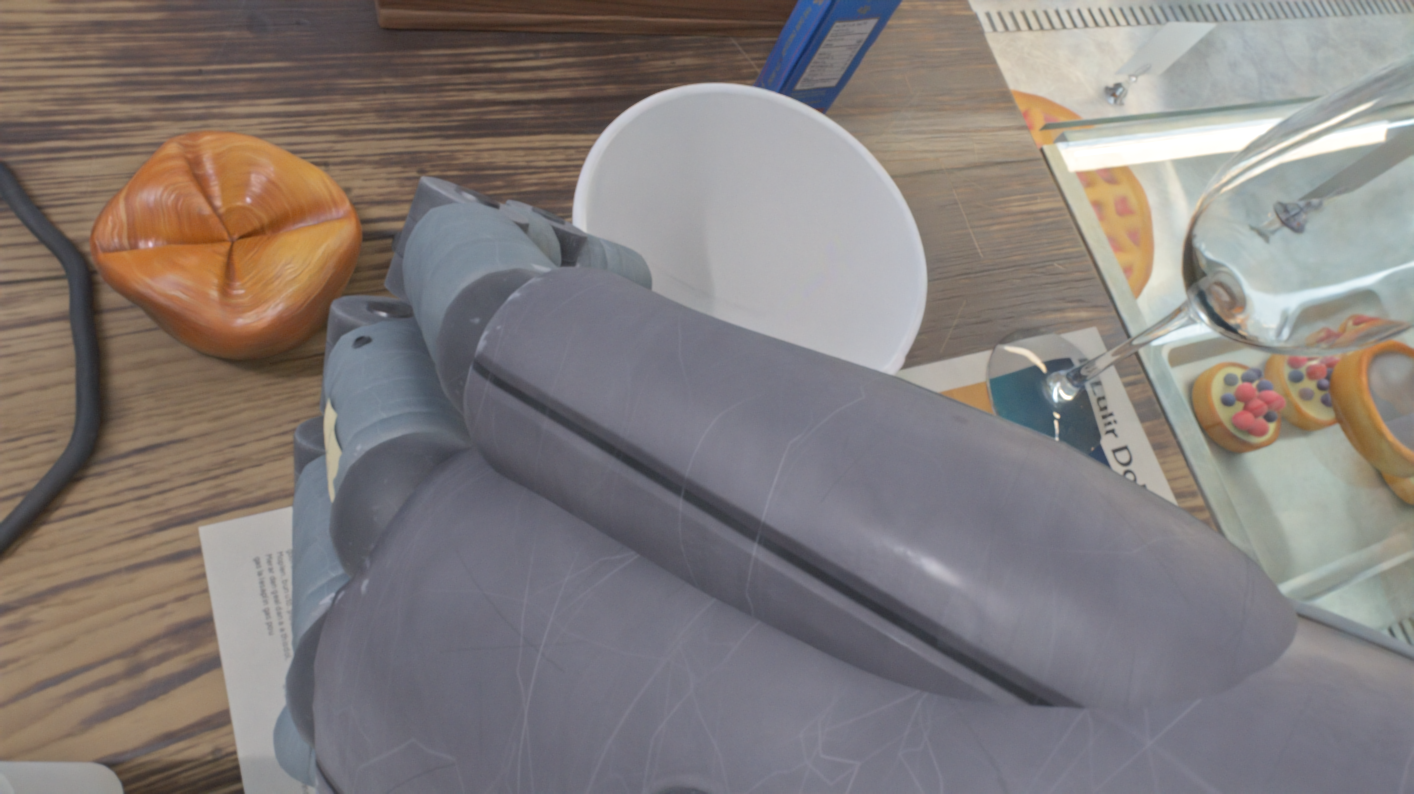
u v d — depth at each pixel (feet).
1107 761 0.167
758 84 1.340
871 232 0.799
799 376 0.216
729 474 0.204
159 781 0.918
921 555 0.188
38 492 0.953
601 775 0.205
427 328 0.279
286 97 1.223
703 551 0.207
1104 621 0.177
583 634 0.214
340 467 0.292
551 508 0.233
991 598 0.182
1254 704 0.167
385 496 0.263
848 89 1.557
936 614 0.185
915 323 0.720
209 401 1.059
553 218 0.419
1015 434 0.208
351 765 0.256
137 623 0.959
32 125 1.106
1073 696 0.175
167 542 0.995
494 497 0.241
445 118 1.289
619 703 0.205
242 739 0.952
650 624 0.210
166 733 0.934
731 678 0.199
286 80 1.232
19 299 1.033
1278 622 0.181
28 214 1.045
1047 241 1.580
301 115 1.221
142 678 0.944
